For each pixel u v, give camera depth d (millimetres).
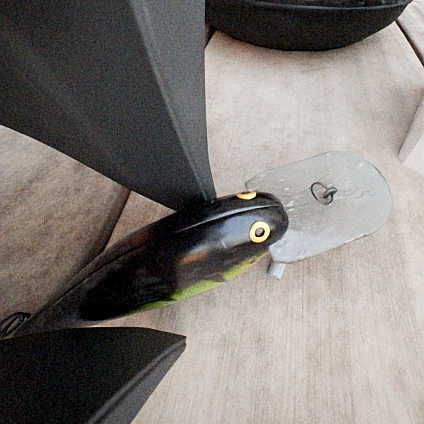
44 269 64
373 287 68
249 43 158
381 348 57
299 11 112
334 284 68
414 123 90
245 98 122
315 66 145
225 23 131
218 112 114
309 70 142
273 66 142
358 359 56
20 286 61
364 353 56
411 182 94
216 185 88
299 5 110
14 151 90
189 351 54
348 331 60
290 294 65
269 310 62
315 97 126
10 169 84
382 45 171
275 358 55
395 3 125
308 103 122
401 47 172
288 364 54
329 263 72
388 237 79
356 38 140
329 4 111
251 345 56
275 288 66
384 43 173
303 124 112
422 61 168
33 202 76
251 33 132
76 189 81
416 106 127
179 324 58
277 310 62
